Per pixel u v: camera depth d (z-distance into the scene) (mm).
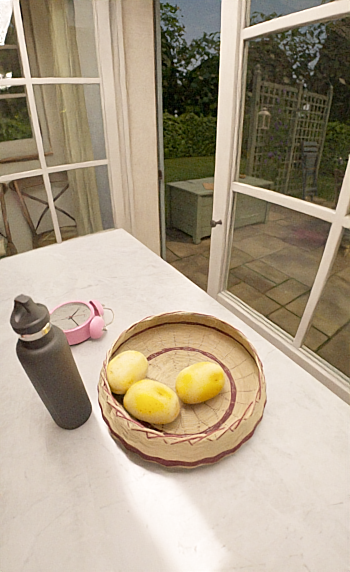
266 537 273
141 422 419
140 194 1522
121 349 539
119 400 453
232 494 321
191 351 557
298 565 244
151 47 1146
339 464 341
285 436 389
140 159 1417
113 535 280
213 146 9903
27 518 289
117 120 1199
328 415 413
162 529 287
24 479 332
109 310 684
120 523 292
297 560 249
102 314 637
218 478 341
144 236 1676
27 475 337
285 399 449
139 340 568
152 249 1760
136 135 1338
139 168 1440
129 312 677
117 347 518
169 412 384
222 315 661
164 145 8833
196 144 9464
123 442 358
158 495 323
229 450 343
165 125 8321
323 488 316
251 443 384
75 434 399
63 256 960
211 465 357
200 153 9748
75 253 979
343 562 240
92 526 288
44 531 278
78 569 247
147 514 302
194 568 250
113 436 375
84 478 340
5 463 349
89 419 424
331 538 263
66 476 341
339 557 245
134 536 280
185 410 438
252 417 364
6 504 301
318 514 289
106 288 773
